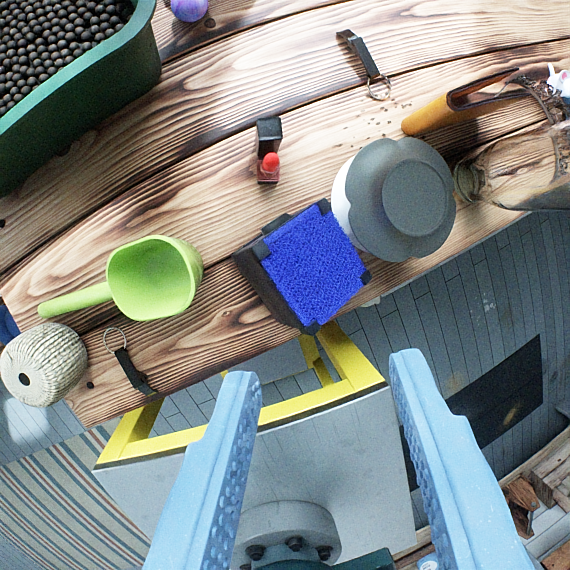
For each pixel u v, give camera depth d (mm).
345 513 337
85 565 1394
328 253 226
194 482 66
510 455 1595
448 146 287
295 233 213
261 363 959
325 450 309
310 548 281
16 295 262
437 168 203
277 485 313
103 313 279
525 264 1307
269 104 261
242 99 257
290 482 314
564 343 1464
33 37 161
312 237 220
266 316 298
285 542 277
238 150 266
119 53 157
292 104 263
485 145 292
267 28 244
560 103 292
